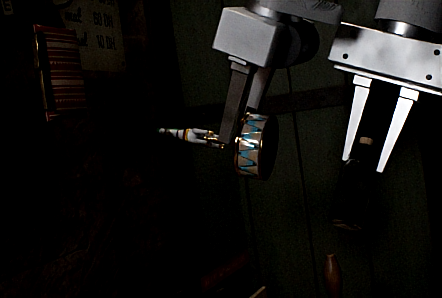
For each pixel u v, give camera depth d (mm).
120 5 1215
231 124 776
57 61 889
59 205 984
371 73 781
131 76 1214
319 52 1207
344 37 778
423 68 734
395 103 1163
